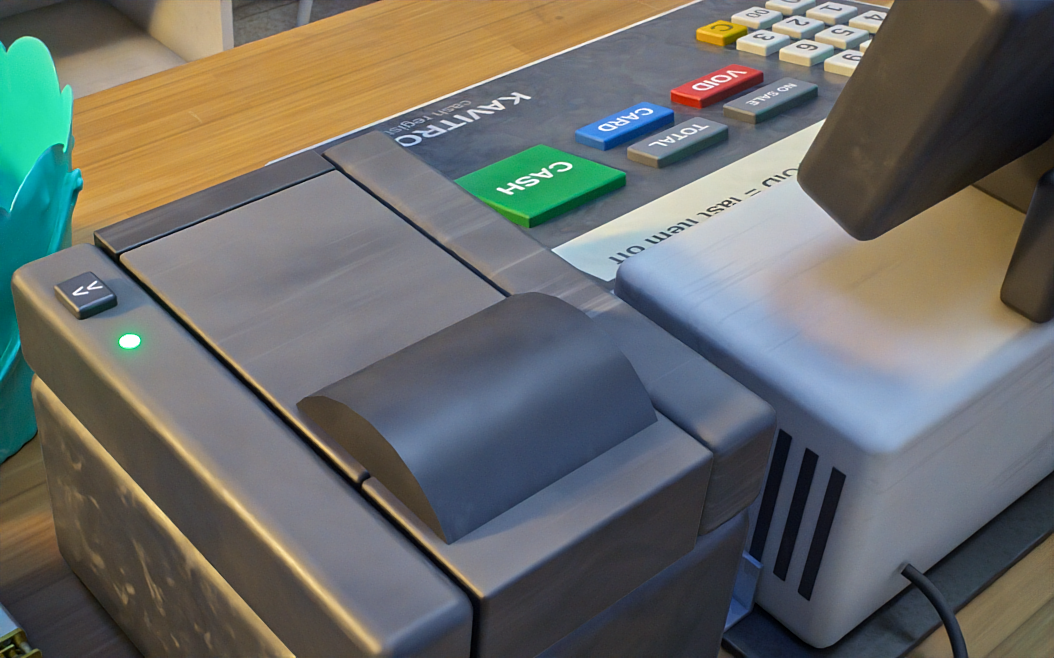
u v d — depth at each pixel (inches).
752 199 21.86
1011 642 21.11
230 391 16.34
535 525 15.07
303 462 15.55
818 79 28.38
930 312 19.94
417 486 14.81
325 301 17.70
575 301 18.02
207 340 17.06
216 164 29.33
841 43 29.64
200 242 18.45
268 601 15.27
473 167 26.07
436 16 34.84
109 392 16.58
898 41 17.30
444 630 14.10
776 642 20.57
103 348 16.78
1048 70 18.41
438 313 17.66
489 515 15.08
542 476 15.49
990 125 18.54
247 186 19.48
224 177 28.99
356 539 14.76
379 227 18.96
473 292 18.02
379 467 15.28
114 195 28.27
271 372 16.63
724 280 20.20
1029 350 19.69
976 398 19.09
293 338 17.12
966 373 19.02
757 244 20.92
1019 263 19.58
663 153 25.32
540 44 34.11
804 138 25.90
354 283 18.01
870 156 18.25
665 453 16.02
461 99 29.15
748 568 20.51
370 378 15.84
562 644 16.05
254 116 30.83
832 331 19.48
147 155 29.42
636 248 22.69
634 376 16.38
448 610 14.16
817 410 18.49
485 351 16.10
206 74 32.04
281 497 15.14
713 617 18.45
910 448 18.38
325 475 15.43
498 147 26.78
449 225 19.09
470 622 14.35
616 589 16.14
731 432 16.40
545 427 15.64
